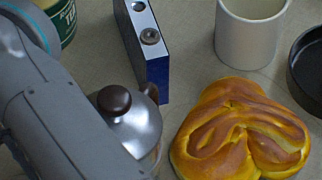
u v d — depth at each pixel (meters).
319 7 0.991
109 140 0.550
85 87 0.921
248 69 0.928
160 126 0.698
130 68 0.936
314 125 0.893
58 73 0.594
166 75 0.860
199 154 0.817
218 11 0.881
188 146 0.826
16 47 0.597
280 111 0.856
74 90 0.583
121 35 0.960
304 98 0.886
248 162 0.821
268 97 0.914
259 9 0.945
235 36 0.883
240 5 0.944
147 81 0.786
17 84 0.577
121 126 0.682
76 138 0.544
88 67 0.937
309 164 0.864
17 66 0.588
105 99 0.662
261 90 0.882
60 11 0.897
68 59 0.943
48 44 0.626
